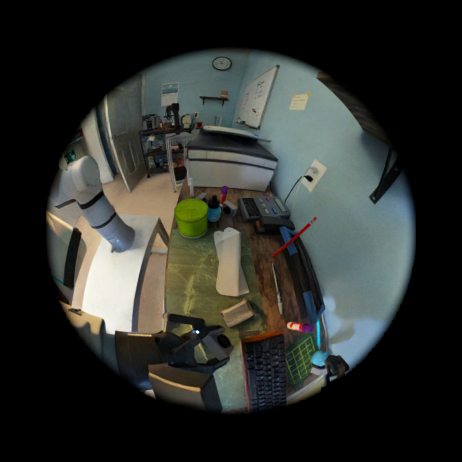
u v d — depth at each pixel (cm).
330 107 13.0
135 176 139.1
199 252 29.8
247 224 38.9
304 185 36.2
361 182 14.9
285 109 33.0
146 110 85.6
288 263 32.0
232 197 46.2
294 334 19.6
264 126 56.1
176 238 30.8
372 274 12.1
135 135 101.2
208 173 40.6
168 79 50.3
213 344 12.1
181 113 113.2
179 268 26.1
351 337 10.4
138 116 83.6
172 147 139.8
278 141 46.6
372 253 13.1
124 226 37.0
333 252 25.5
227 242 31.8
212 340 12.6
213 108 116.8
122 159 94.1
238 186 48.1
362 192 15.2
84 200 14.6
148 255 43.9
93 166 14.2
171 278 24.2
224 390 8.5
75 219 73.6
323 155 24.8
